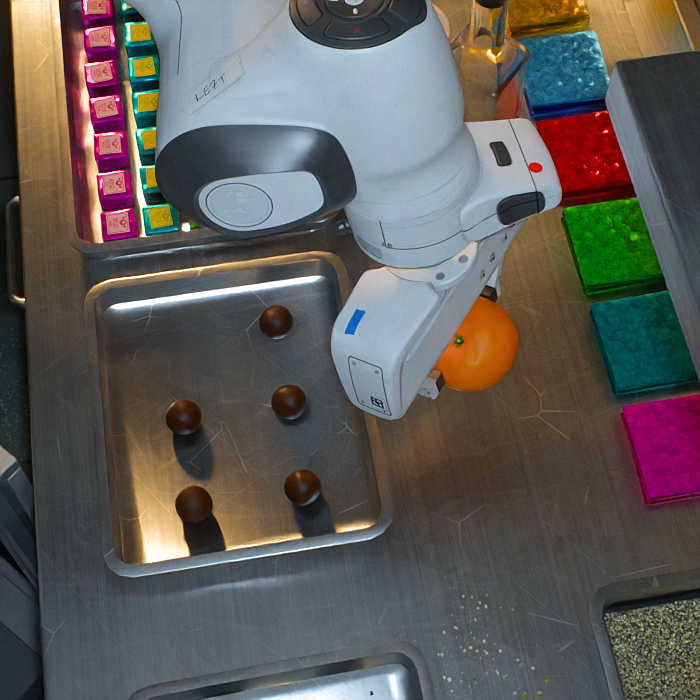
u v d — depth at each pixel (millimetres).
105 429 972
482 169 749
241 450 991
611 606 922
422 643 921
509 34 1197
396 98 650
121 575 916
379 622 929
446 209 725
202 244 1081
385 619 930
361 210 730
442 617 931
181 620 929
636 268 1058
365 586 942
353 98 648
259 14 715
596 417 1010
